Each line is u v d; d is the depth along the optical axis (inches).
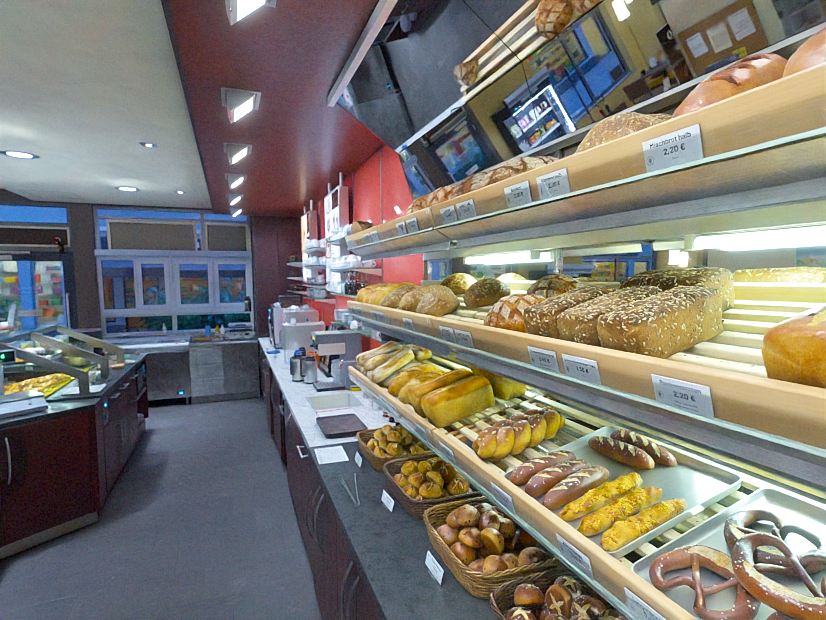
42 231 262.32
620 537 34.40
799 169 22.77
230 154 132.47
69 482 135.60
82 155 165.20
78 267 269.01
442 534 64.63
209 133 122.94
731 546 31.63
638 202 31.58
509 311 45.82
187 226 287.37
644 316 30.78
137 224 278.23
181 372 267.87
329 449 101.06
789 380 22.39
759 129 22.58
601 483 42.19
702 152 25.13
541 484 42.82
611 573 32.09
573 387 39.23
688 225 45.24
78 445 136.94
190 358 269.73
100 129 136.55
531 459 46.51
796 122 21.21
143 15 77.89
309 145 134.23
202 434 220.88
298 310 225.52
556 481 43.07
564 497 40.70
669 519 35.77
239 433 221.49
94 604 107.69
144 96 111.86
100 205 271.29
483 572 55.99
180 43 76.30
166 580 115.30
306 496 116.26
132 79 102.47
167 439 214.84
